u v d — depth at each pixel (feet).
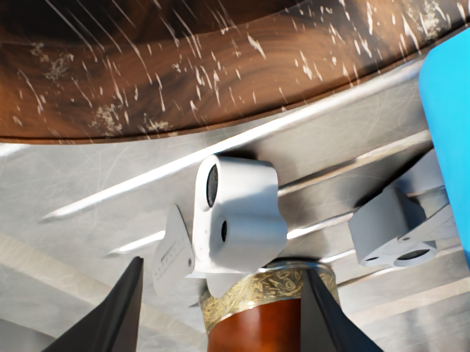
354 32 0.576
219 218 0.743
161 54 0.593
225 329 1.090
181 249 0.828
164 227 0.938
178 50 0.595
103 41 0.581
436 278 1.377
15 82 0.559
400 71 0.722
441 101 0.655
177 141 0.759
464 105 0.620
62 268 0.979
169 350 1.383
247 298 1.087
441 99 0.656
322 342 0.548
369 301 1.424
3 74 0.555
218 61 0.596
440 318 1.583
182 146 0.770
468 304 1.527
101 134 0.585
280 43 0.591
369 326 1.525
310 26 0.585
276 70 0.592
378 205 0.959
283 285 1.090
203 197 0.803
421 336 1.587
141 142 0.747
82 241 0.926
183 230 0.825
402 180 0.938
